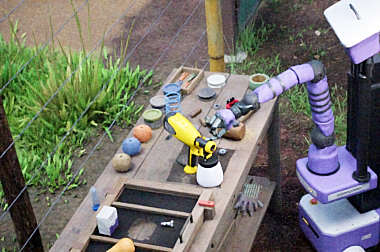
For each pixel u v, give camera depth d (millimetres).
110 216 3216
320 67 3616
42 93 5438
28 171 5107
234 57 5995
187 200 3385
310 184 3881
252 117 3908
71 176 4987
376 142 3909
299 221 4285
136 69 5928
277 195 4488
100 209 3348
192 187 3416
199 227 3273
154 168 3640
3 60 6341
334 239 4019
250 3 6345
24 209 3493
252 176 4516
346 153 4043
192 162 3546
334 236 4009
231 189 3473
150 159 3698
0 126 3258
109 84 5711
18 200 3456
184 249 3123
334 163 3902
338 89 5546
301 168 3974
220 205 3392
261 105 3987
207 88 4108
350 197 4187
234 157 3657
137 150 3711
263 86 3554
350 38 3302
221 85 4160
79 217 3404
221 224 3510
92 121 5413
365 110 3650
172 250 3111
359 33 3294
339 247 4059
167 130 3518
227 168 3595
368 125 3704
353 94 3849
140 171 3630
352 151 4025
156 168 3638
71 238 3300
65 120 5485
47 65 6134
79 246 3171
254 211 4239
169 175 3587
